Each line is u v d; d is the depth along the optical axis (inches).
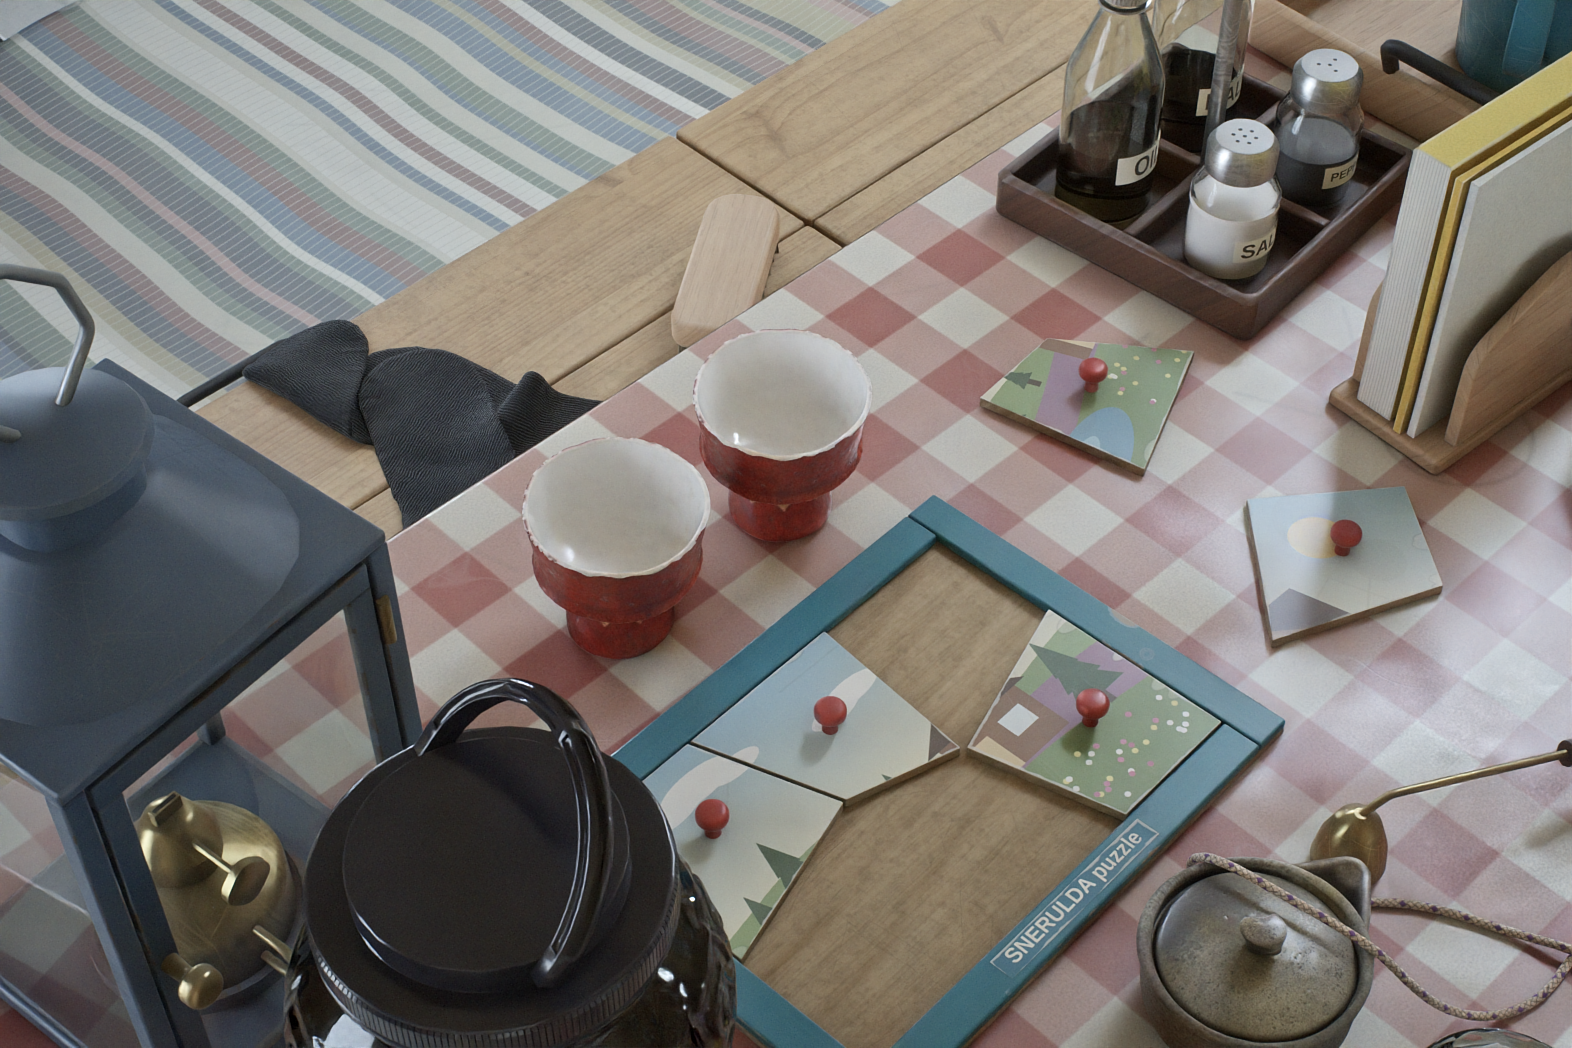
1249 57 56.58
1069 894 39.90
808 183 72.25
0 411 31.17
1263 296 49.16
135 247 97.59
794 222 71.00
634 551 43.74
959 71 76.06
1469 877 40.53
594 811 27.48
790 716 42.57
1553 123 43.88
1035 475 47.17
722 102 103.57
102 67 105.93
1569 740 40.76
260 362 66.79
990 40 77.19
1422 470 47.16
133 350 93.30
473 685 29.38
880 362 49.44
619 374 66.56
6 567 31.29
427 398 65.61
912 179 72.34
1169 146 52.63
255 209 99.18
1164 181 52.98
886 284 51.12
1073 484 46.99
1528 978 39.15
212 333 93.84
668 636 44.40
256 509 33.01
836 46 77.04
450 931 28.07
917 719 42.49
